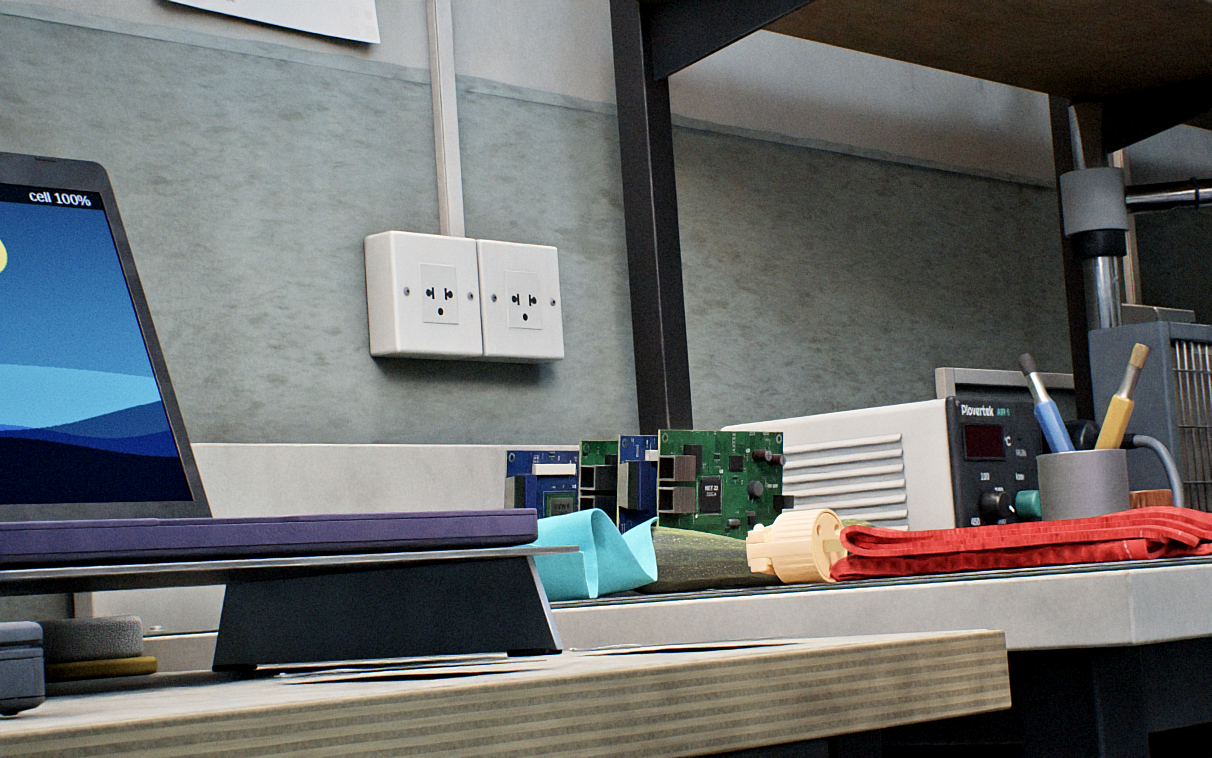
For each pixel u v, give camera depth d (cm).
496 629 98.8
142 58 150.1
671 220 176.4
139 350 115.8
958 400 165.3
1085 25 193.7
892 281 211.7
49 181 117.2
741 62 198.4
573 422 177.0
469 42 173.4
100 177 119.7
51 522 80.5
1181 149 257.4
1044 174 234.4
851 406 204.6
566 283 178.3
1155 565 96.5
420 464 160.0
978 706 85.7
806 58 205.7
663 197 176.0
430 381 166.2
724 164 195.0
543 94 178.8
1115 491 141.7
